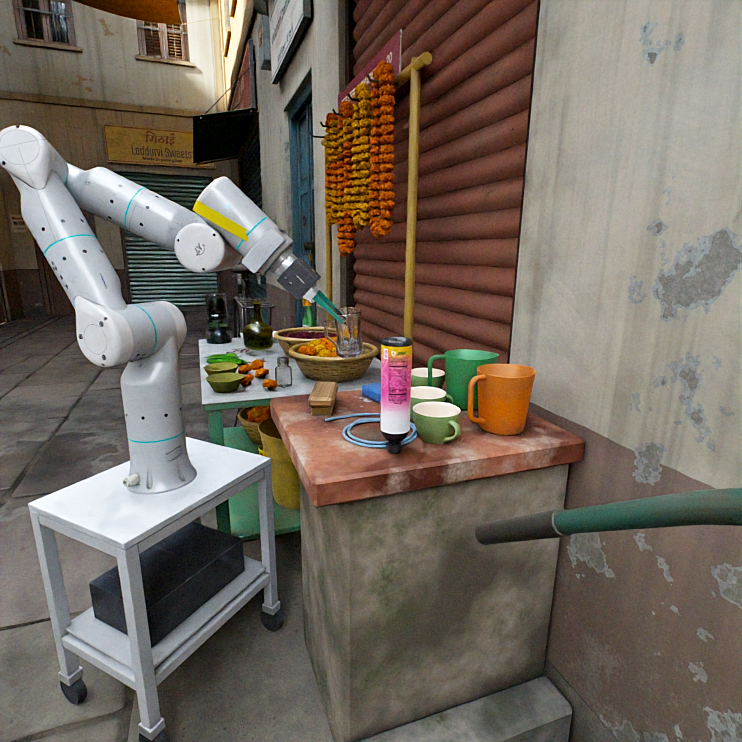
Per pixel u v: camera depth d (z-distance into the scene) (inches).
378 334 86.31
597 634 38.13
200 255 38.29
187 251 38.16
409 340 32.15
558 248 38.87
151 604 41.85
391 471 31.88
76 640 43.70
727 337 26.93
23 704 46.16
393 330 79.50
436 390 41.95
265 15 153.09
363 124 62.95
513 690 42.39
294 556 68.99
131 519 38.71
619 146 32.63
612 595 36.34
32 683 48.40
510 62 46.01
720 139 26.44
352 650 35.90
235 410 131.27
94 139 296.12
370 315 89.46
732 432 27.08
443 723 39.35
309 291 39.73
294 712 45.70
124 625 43.26
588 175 35.35
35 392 145.49
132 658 38.80
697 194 27.88
